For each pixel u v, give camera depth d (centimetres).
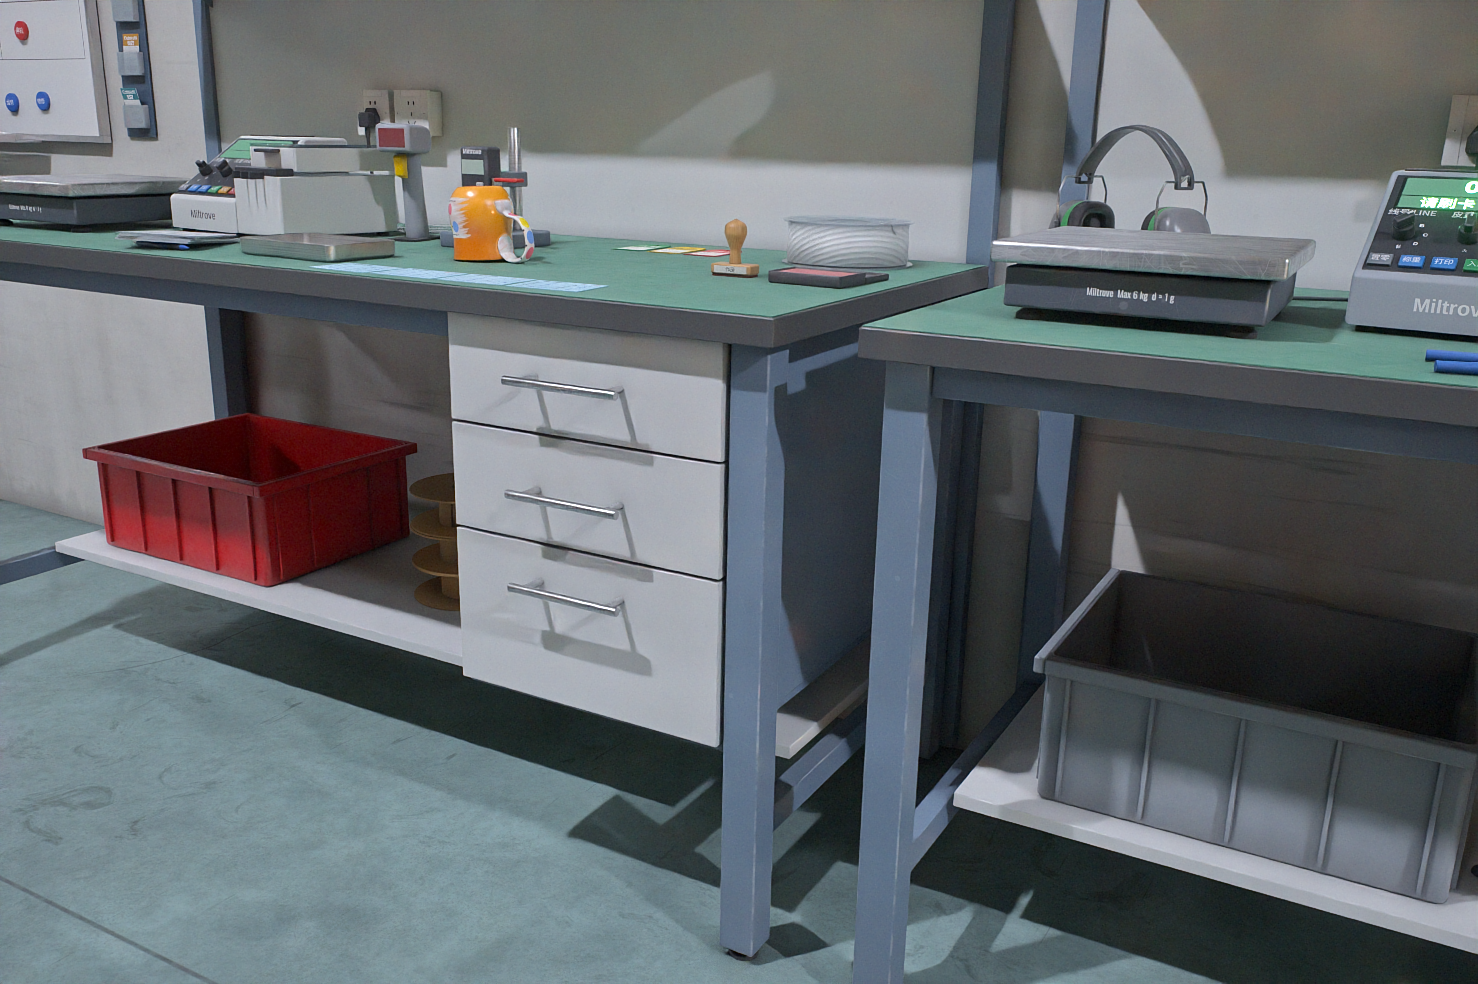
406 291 161.4
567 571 162.3
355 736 222.6
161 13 278.8
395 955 164.2
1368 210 170.2
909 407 134.1
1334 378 110.3
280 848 187.8
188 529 237.8
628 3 218.3
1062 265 132.6
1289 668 179.7
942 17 192.3
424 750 218.2
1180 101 178.5
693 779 210.5
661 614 156.4
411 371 266.8
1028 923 173.9
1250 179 176.4
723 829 160.2
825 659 183.0
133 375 313.4
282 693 238.8
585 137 229.0
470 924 170.9
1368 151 168.6
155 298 192.3
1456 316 128.7
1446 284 128.6
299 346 281.8
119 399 318.5
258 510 226.5
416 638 209.6
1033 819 159.4
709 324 140.4
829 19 201.1
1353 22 166.0
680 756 218.1
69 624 269.0
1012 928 172.7
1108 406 124.6
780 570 152.2
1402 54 164.1
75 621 270.7
